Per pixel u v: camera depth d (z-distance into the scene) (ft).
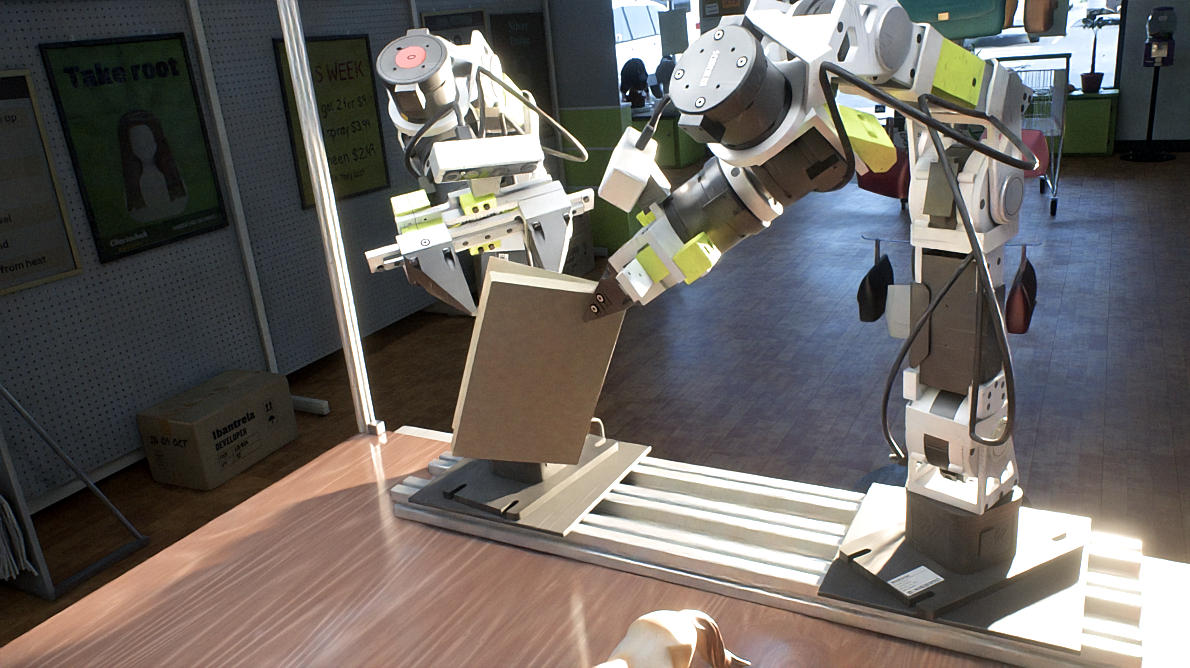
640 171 2.000
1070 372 11.292
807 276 16.111
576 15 17.277
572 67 17.671
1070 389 10.834
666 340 13.633
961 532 2.831
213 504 9.965
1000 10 6.491
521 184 2.618
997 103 2.335
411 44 2.547
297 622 3.249
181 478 10.383
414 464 4.352
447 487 3.716
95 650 3.200
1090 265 15.296
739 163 1.897
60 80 9.494
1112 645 2.595
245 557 3.693
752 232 2.067
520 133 3.259
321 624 3.226
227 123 11.345
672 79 1.863
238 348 11.761
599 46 17.261
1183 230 16.793
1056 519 3.180
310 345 12.845
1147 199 19.234
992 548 2.879
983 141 2.520
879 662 2.800
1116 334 12.330
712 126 1.794
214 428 10.253
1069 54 17.397
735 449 10.119
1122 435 9.664
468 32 15.399
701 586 3.212
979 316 2.518
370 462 4.414
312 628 3.209
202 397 10.687
